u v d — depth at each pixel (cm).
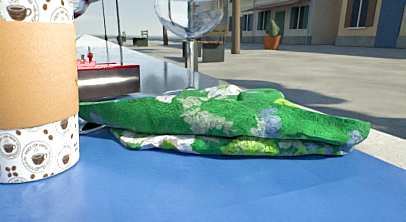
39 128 18.6
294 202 17.2
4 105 17.2
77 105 21.5
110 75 42.7
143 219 15.5
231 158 23.1
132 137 26.5
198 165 21.8
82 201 17.2
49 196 17.7
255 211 16.3
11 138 18.0
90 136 28.0
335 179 20.0
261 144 22.4
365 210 16.5
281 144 22.7
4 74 16.7
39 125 18.5
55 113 19.1
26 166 18.9
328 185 19.2
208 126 22.9
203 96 39.8
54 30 17.9
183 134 24.7
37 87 17.8
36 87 17.8
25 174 19.0
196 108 24.2
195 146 23.0
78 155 22.6
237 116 22.7
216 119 23.0
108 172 20.7
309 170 21.3
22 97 17.4
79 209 16.4
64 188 18.6
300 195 17.9
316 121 22.6
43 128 18.8
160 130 25.3
